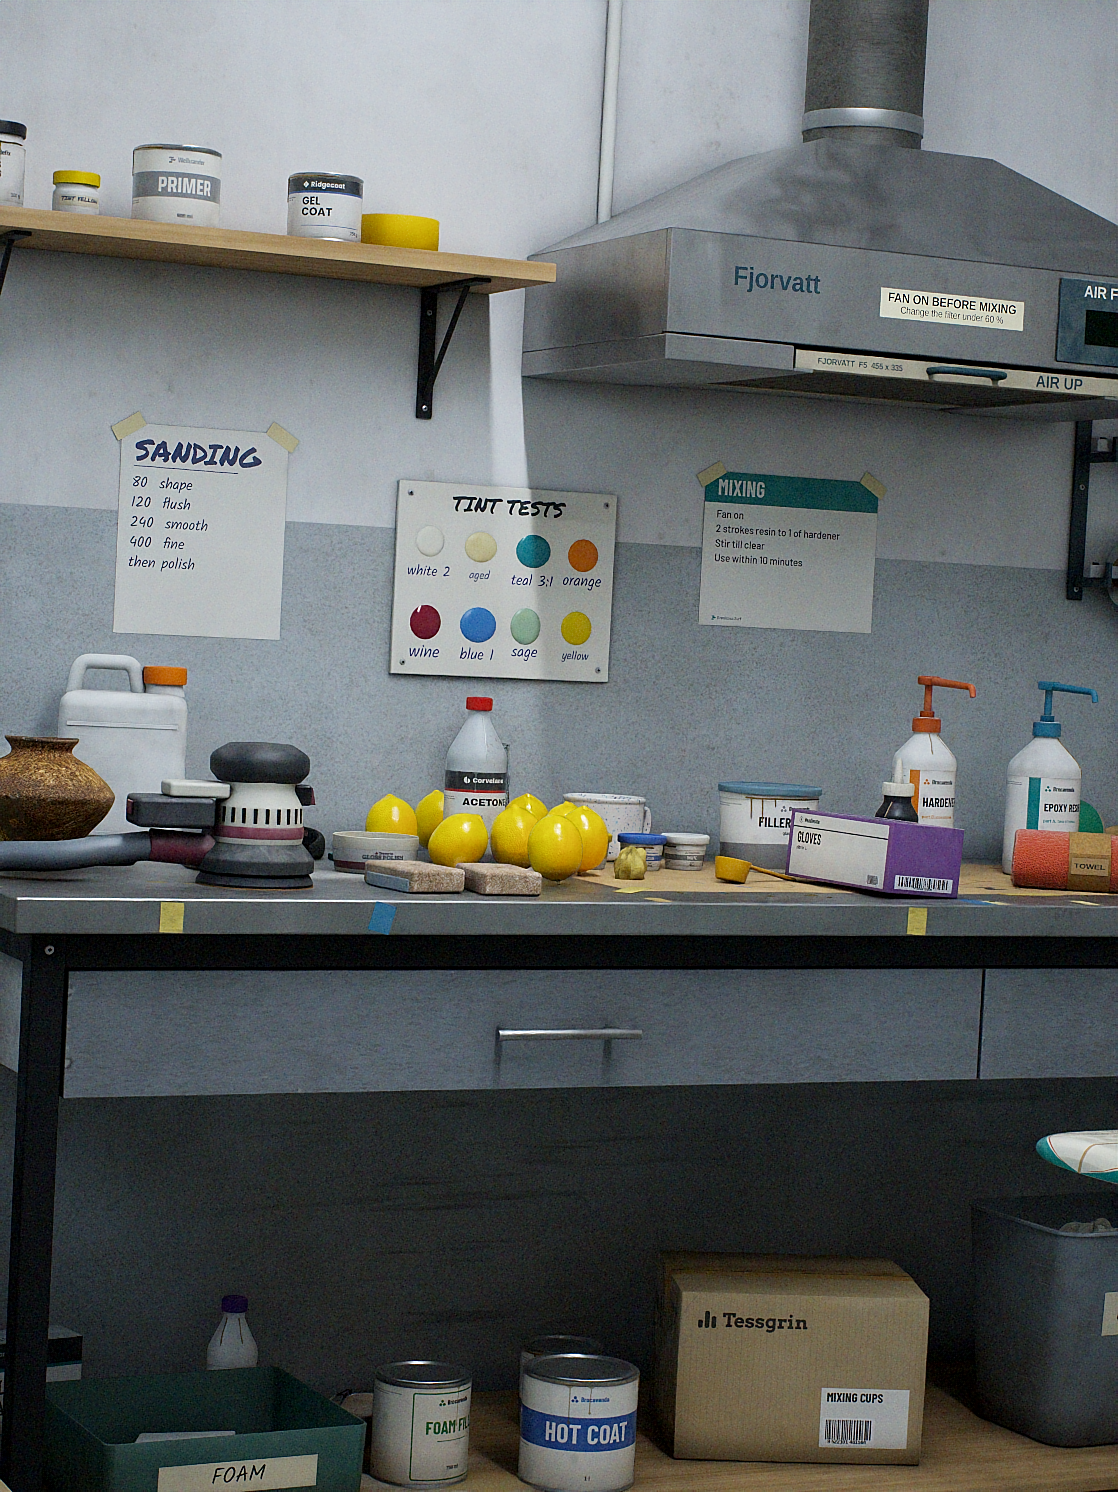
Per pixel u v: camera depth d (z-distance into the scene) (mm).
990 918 3501
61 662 3663
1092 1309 3777
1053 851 3740
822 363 3624
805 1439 3658
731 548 4034
